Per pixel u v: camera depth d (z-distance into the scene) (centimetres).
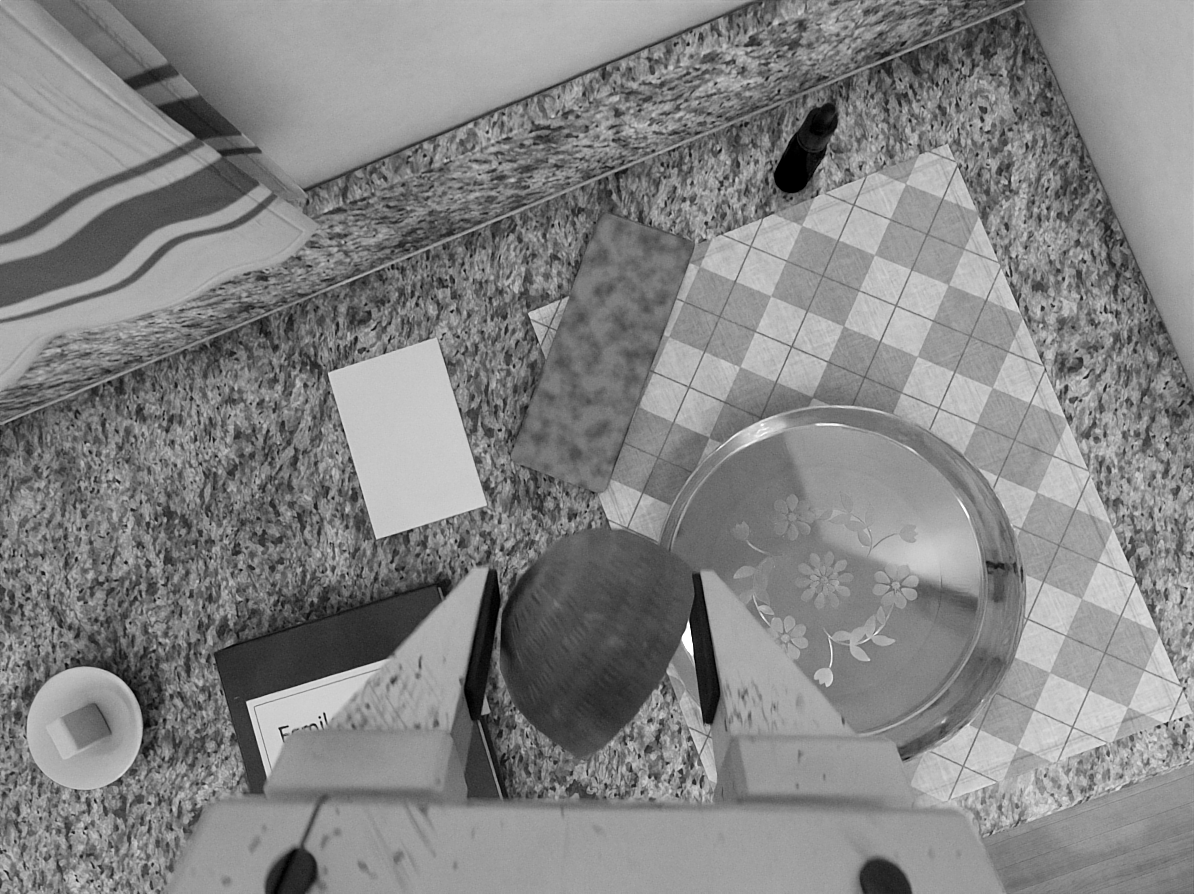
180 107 25.6
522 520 48.5
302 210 39.9
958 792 45.9
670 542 47.3
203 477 50.1
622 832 8.0
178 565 50.0
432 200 43.2
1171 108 40.1
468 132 39.4
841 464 47.0
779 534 47.1
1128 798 131.2
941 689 46.1
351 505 49.4
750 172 48.3
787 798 9.7
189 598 49.9
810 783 9.8
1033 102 47.2
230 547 49.8
